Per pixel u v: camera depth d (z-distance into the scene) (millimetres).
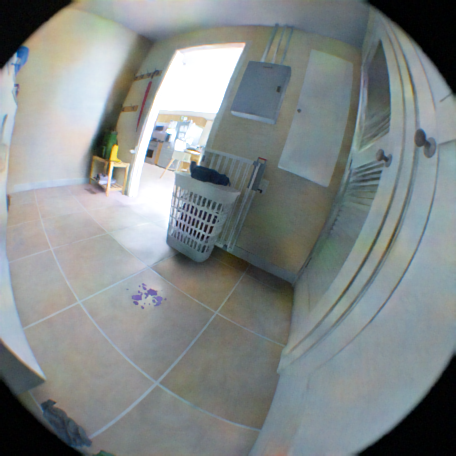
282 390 373
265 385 442
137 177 1888
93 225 1081
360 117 742
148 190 2458
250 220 1334
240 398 377
